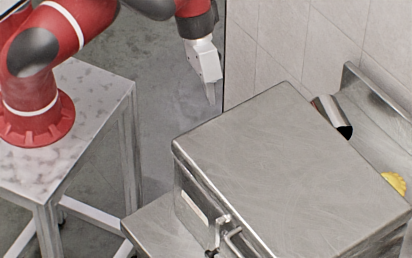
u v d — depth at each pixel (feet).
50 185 8.248
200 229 7.568
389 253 7.216
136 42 13.000
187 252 7.704
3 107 8.619
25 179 8.278
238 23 9.934
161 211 7.929
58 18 7.653
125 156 9.638
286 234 6.799
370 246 6.949
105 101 8.818
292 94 7.569
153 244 7.739
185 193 7.484
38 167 8.357
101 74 9.011
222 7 13.441
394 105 8.234
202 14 7.257
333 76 8.984
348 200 6.986
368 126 8.523
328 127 7.383
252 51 9.971
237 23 9.950
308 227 6.839
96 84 8.936
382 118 8.419
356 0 8.166
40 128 8.472
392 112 8.259
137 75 12.651
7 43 7.812
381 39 8.141
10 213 11.321
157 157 11.867
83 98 8.832
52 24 7.629
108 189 11.563
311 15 8.807
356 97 8.589
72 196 11.489
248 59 10.116
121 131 9.372
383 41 8.131
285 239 6.774
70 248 11.062
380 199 7.000
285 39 9.353
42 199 8.161
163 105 12.361
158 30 13.144
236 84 10.587
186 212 7.657
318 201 6.974
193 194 7.359
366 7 8.101
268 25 9.483
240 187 7.027
